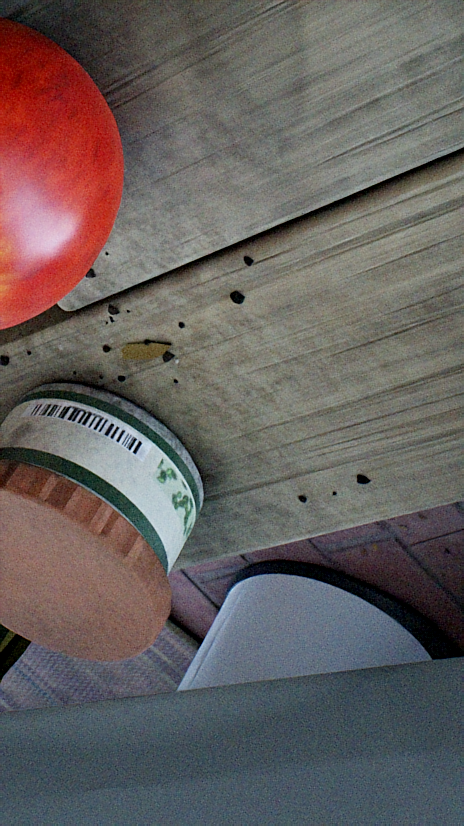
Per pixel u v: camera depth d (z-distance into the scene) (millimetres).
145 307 511
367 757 63
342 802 62
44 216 428
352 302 472
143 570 515
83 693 2598
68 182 431
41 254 430
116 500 521
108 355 532
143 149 471
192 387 524
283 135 446
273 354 499
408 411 489
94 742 67
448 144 425
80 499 512
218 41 436
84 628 541
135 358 525
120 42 451
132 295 512
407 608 2135
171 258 493
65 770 65
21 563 534
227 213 472
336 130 437
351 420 502
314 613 2127
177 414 535
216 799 63
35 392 550
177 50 444
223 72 442
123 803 63
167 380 527
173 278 500
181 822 62
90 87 446
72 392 541
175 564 585
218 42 436
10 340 553
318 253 467
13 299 435
